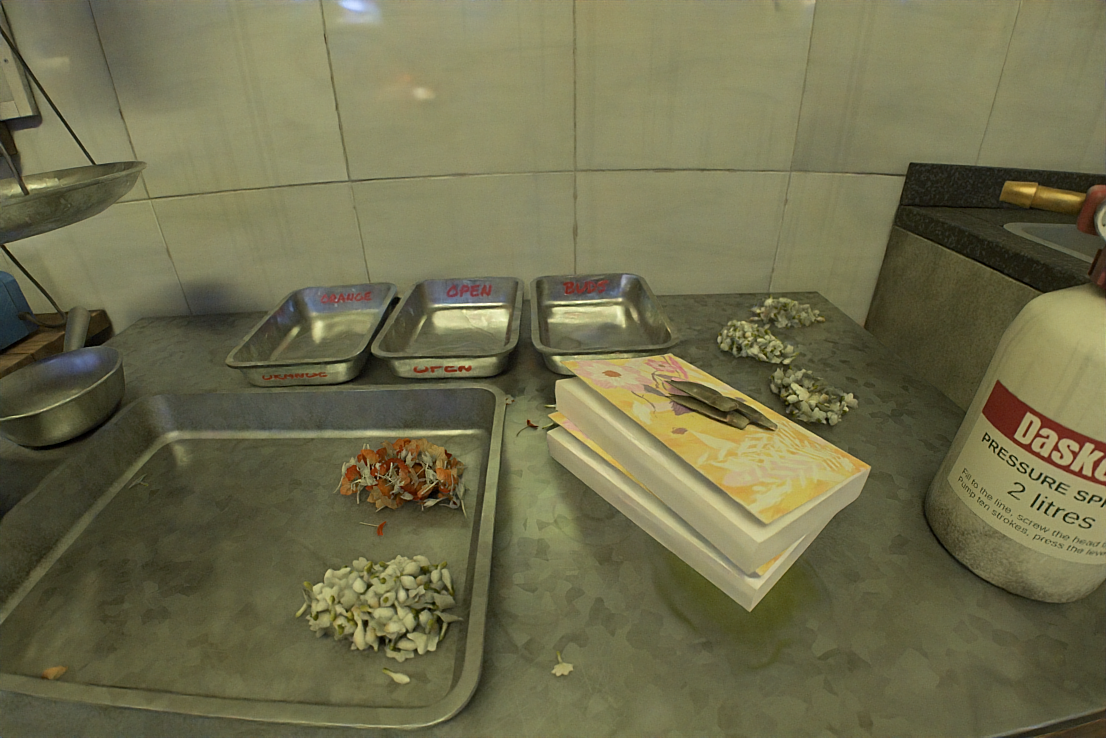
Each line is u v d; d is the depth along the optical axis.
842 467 0.305
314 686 0.250
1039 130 0.619
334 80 0.565
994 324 0.516
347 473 0.380
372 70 0.562
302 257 0.676
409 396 0.438
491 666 0.264
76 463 0.350
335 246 0.671
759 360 0.548
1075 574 0.254
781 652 0.264
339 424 0.447
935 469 0.388
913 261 0.646
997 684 0.234
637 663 0.264
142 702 0.198
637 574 0.317
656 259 0.703
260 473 0.402
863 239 0.698
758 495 0.264
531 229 0.673
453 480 0.371
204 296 0.696
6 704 0.224
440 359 0.510
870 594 0.292
